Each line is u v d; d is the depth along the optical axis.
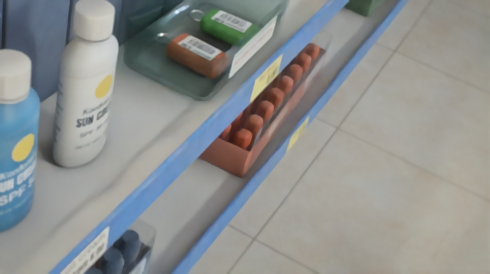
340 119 1.900
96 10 0.636
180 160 0.732
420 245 1.591
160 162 0.732
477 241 1.625
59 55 0.772
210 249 1.497
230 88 0.845
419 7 2.446
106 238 0.647
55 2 0.723
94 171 0.708
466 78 2.148
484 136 1.938
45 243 0.631
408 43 2.251
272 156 1.096
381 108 1.966
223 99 0.827
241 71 0.874
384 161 1.795
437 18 2.407
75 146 0.690
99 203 0.677
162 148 0.749
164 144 0.754
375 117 1.931
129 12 0.868
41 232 0.640
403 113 1.963
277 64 0.892
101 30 0.636
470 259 1.578
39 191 0.677
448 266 1.553
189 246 0.960
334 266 1.509
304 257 1.516
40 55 0.740
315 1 1.034
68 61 0.641
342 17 1.486
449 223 1.658
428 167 1.803
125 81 0.825
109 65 0.663
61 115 0.671
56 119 0.680
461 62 2.214
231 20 0.911
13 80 0.553
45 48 0.743
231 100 0.798
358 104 1.964
